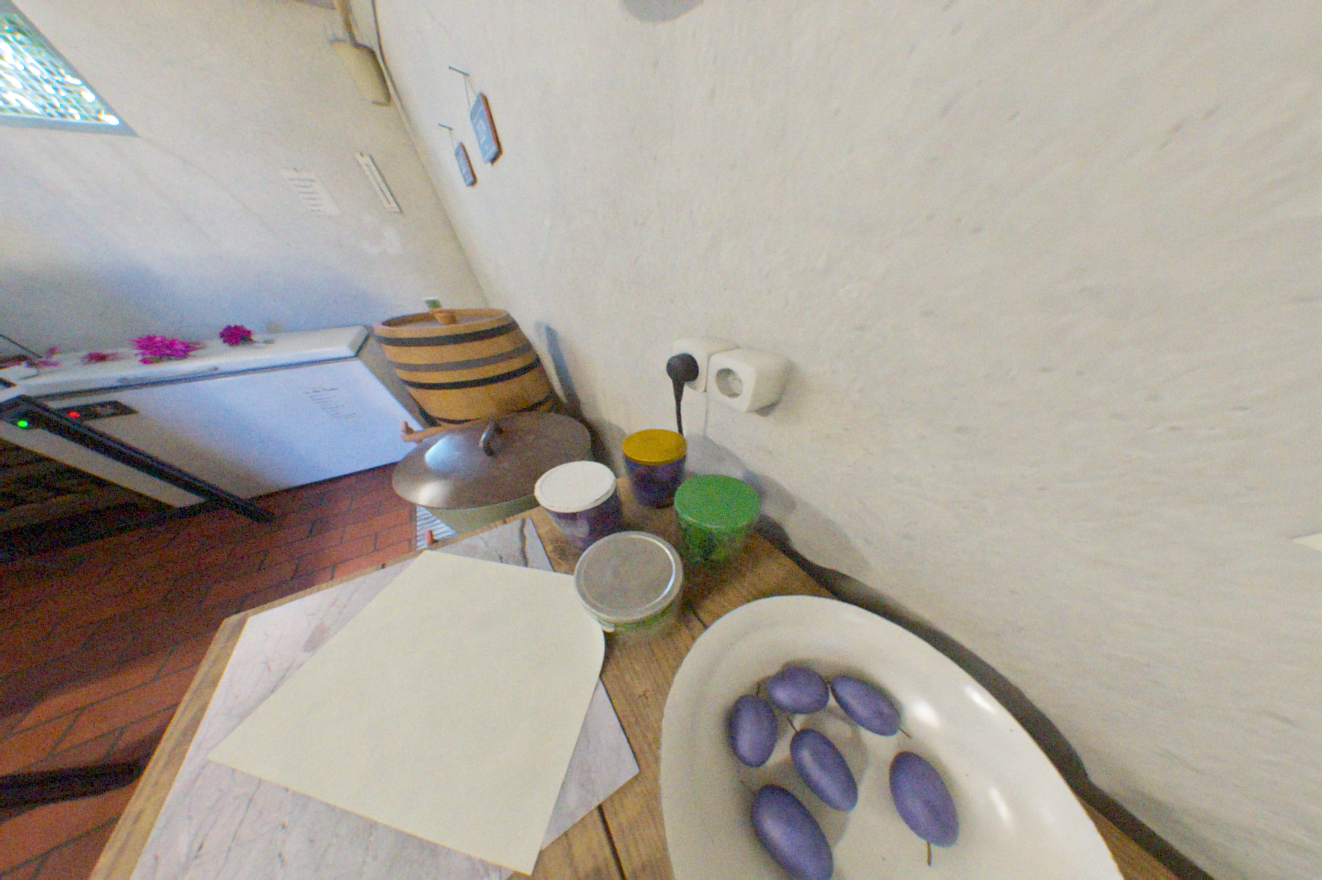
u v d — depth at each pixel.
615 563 0.240
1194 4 0.093
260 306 1.498
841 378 0.242
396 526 1.363
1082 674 0.202
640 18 0.237
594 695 0.262
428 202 1.544
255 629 0.313
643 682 0.271
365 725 0.248
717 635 0.258
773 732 0.222
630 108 0.287
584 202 0.432
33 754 0.754
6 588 1.138
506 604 0.331
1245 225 0.101
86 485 1.380
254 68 1.114
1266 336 0.107
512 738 0.240
